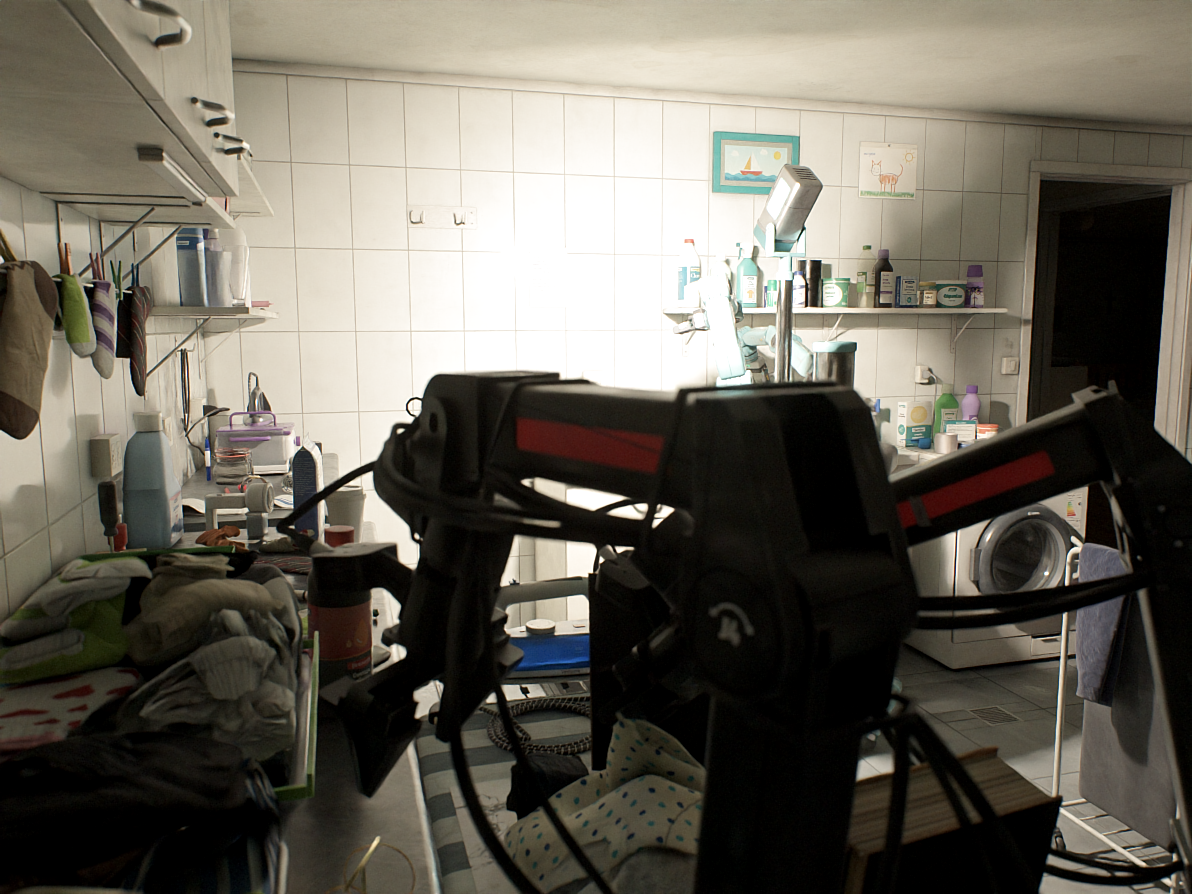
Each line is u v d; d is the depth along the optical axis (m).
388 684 0.559
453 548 0.558
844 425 0.376
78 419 1.671
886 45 3.054
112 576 0.699
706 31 2.900
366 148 3.341
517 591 1.388
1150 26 2.876
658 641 0.757
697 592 0.362
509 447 0.492
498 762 1.109
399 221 3.404
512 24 2.826
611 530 0.382
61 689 0.672
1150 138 4.296
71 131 1.025
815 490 0.405
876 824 0.535
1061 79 3.490
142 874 0.522
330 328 3.382
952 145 4.010
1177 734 0.587
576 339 3.646
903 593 0.370
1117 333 10.173
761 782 0.366
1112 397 0.562
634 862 0.748
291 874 0.793
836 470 0.405
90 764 0.510
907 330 4.059
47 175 1.321
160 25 0.885
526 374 0.525
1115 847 2.180
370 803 0.910
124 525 1.662
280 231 3.294
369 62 3.228
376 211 3.377
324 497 0.656
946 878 0.543
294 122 3.264
